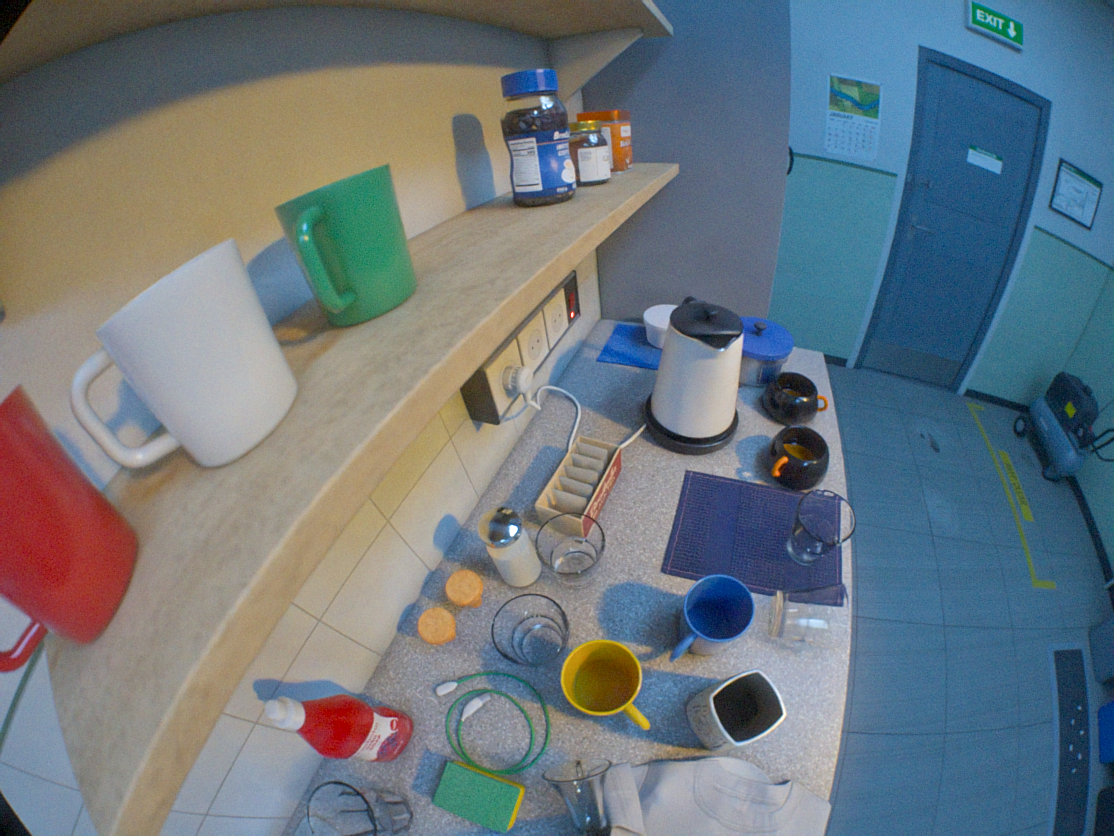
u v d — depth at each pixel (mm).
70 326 100
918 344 1884
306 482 125
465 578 469
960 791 479
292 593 109
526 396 561
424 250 333
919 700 804
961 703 721
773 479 597
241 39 130
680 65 562
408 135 334
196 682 67
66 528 59
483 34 365
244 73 150
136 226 128
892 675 911
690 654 416
